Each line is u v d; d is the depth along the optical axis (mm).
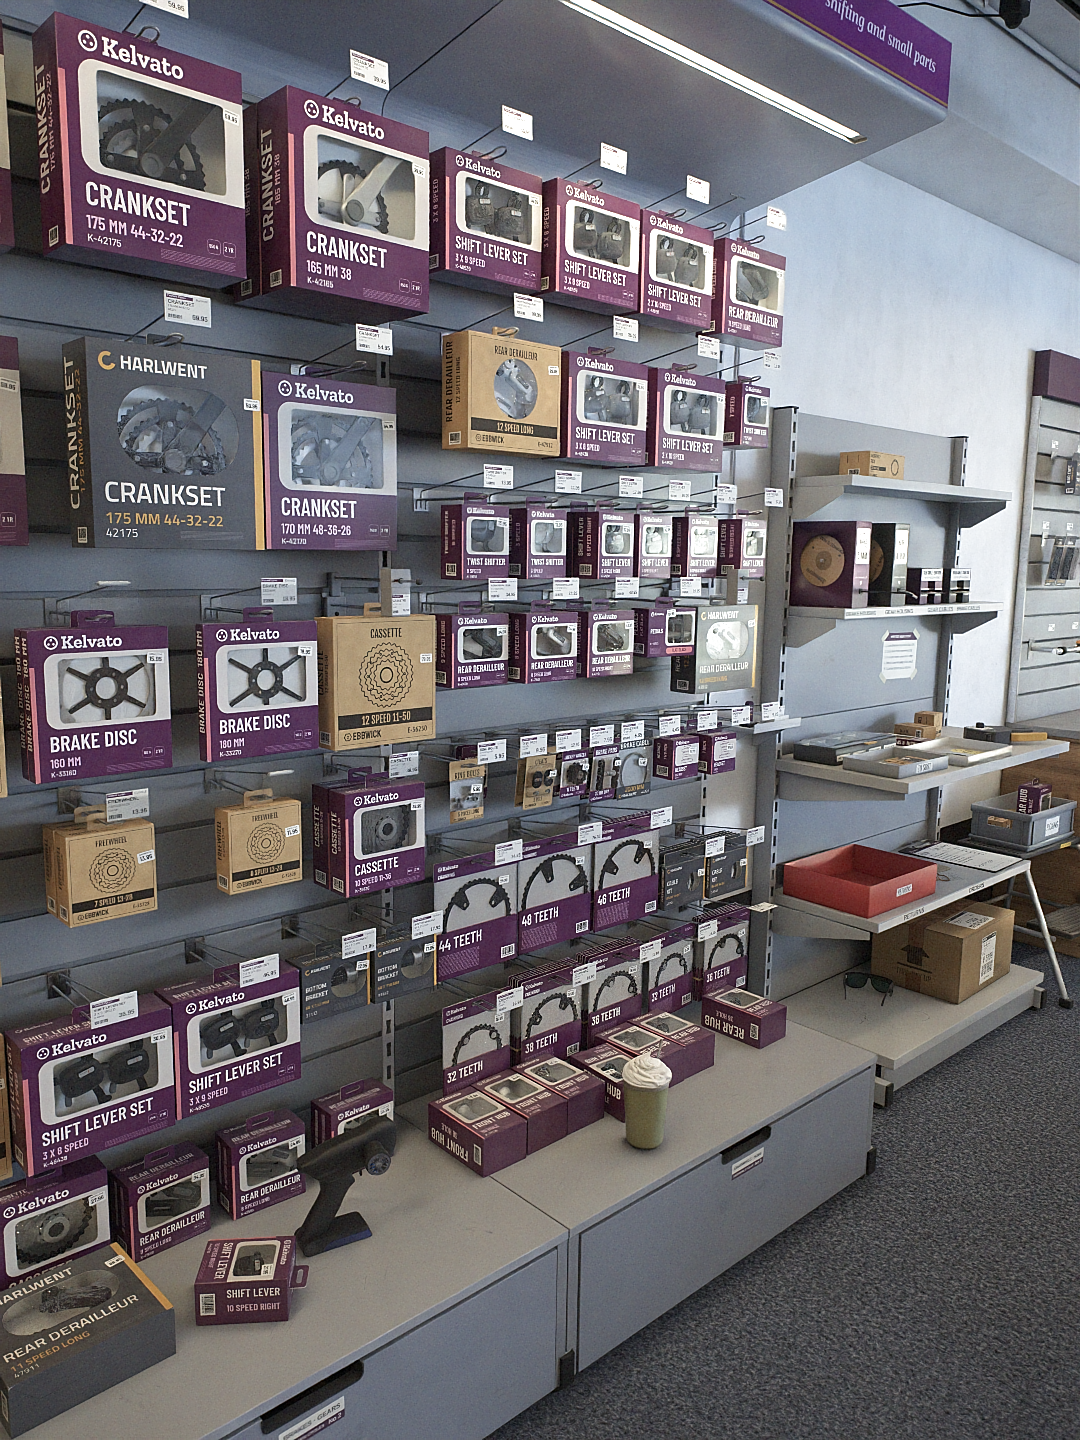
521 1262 1779
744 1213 2213
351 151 1719
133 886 1636
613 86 1974
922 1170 2614
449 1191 1955
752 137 2214
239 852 1741
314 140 1642
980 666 3956
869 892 2908
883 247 3204
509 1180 1992
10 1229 1601
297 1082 2082
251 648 1712
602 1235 1911
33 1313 1592
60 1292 1575
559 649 2158
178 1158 1807
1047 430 4015
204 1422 1430
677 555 2423
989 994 3328
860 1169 2526
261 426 1655
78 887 1580
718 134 2189
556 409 2048
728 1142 2144
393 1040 2229
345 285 1708
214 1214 1878
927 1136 2769
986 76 2810
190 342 1766
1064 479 4166
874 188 3137
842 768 2914
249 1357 1546
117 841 1611
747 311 2424
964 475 3574
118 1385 1491
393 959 1989
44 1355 1444
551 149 2192
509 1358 1786
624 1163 2053
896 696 3509
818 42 1899
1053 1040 3333
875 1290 2183
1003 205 3435
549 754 2161
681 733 2466
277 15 1685
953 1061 3185
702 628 2455
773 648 3011
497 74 1903
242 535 1656
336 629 1816
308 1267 1687
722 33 1835
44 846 1630
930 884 3125
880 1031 3057
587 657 2202
